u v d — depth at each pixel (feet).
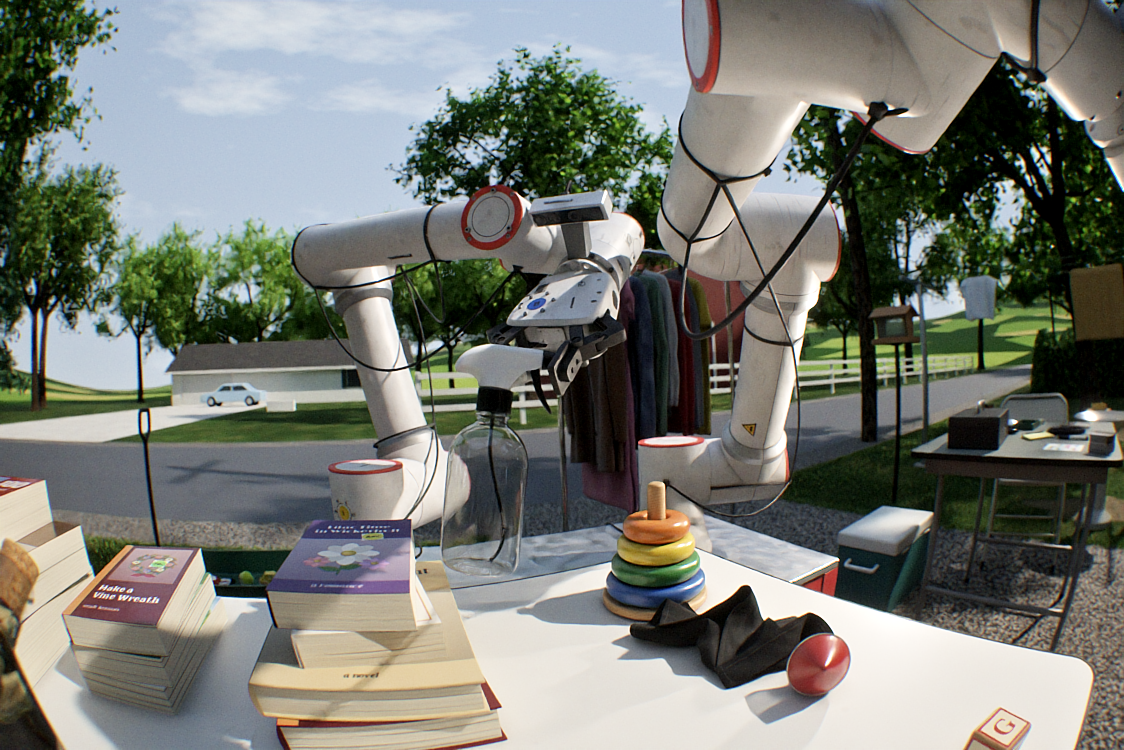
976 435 3.377
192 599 0.920
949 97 0.532
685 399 6.369
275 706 0.627
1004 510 6.386
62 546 0.679
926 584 3.744
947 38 0.419
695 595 1.443
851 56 0.540
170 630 0.679
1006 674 0.566
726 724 0.812
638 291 6.166
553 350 1.648
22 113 5.938
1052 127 9.400
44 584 0.520
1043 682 0.447
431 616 0.901
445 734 0.763
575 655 1.217
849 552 5.109
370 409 2.508
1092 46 0.179
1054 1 0.188
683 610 1.376
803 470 13.732
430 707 0.752
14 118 5.267
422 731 0.742
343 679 0.717
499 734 0.815
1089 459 1.936
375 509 1.957
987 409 3.751
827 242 1.706
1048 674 0.458
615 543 2.997
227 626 1.085
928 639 0.889
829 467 13.782
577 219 1.688
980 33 0.362
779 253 1.747
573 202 1.660
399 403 2.488
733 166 0.988
